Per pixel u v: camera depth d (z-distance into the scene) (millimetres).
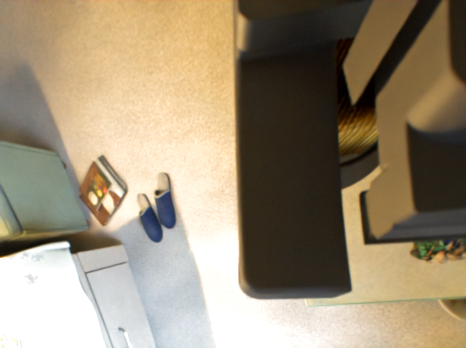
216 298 1371
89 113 1410
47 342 1083
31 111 1594
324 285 50
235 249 1235
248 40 57
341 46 117
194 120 1158
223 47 1037
